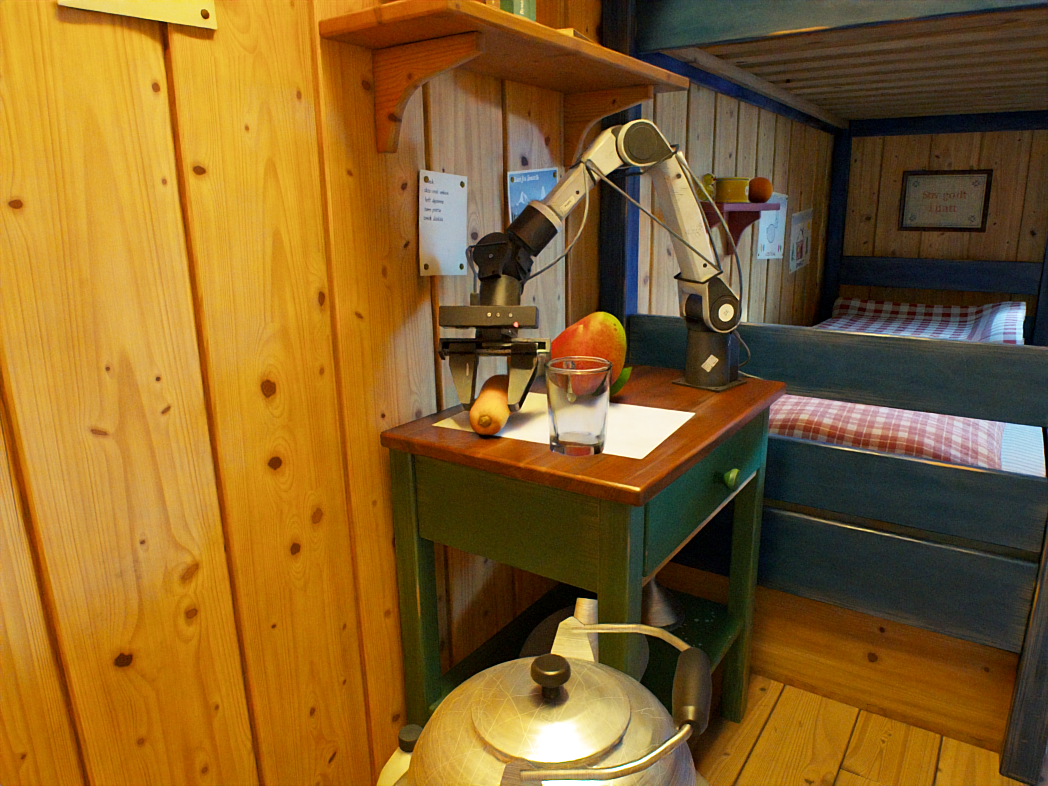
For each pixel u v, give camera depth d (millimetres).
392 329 953
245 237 754
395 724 1062
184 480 731
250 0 720
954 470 1129
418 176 959
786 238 2478
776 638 1405
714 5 1180
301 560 873
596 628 492
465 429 942
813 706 1350
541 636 1090
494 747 402
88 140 612
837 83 2003
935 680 1250
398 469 956
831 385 1208
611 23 1264
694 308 1127
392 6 725
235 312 756
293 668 884
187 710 766
